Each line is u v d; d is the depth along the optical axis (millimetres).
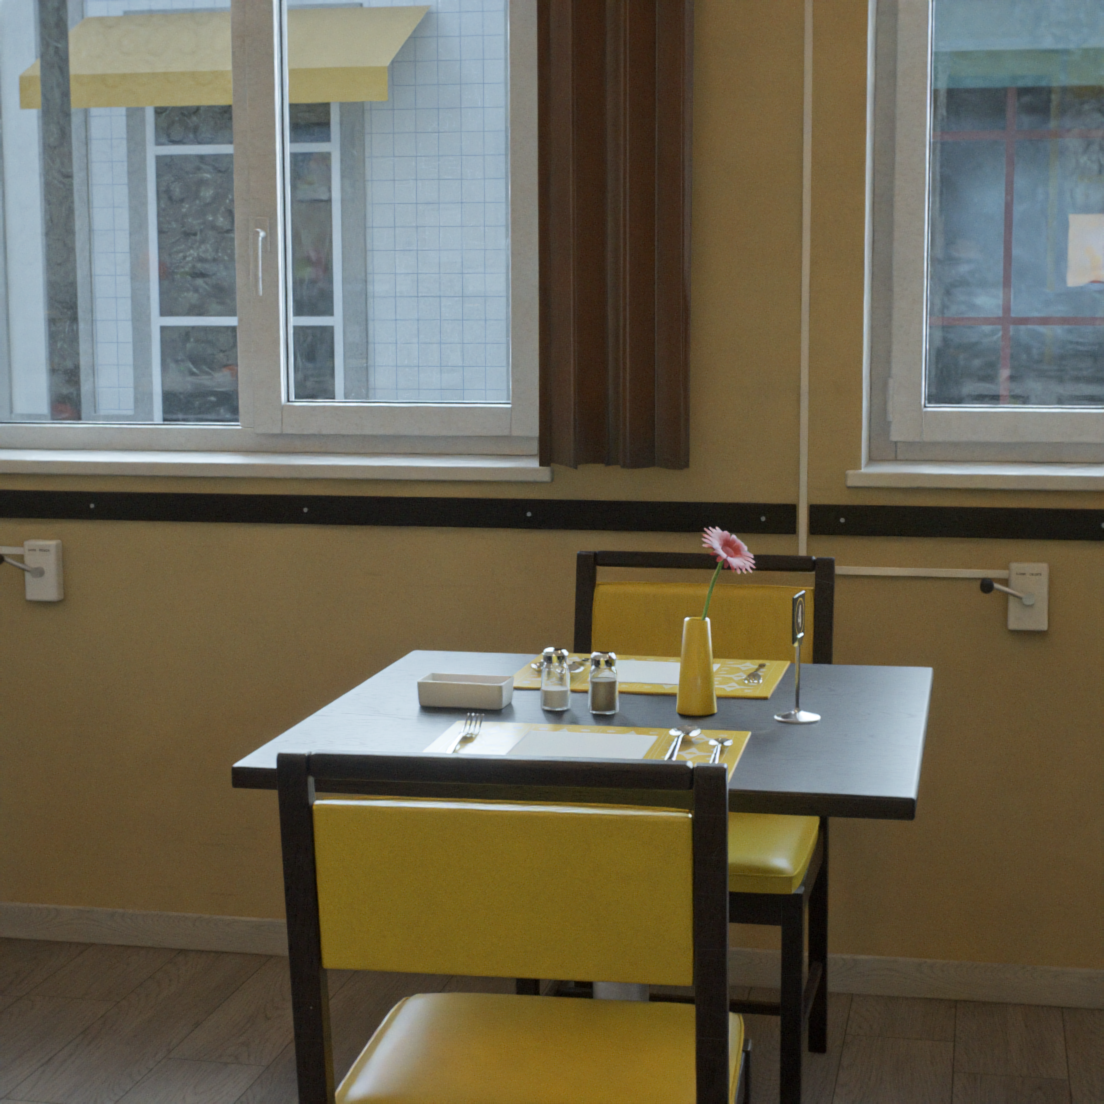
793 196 3696
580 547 3859
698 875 1978
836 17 3641
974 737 3753
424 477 3885
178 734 4074
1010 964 3786
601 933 2014
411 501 3901
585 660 3085
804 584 3781
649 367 3700
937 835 3789
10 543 4096
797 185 3692
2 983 3916
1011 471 3702
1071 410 3846
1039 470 3721
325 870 2041
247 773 2435
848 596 3767
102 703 4099
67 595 4085
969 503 3701
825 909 3473
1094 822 3727
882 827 3808
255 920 4074
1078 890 3749
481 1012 2426
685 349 3642
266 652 4014
